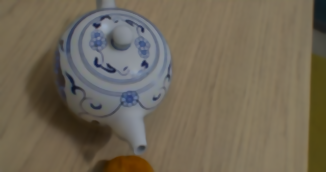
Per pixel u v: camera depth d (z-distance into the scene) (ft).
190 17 1.037
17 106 0.716
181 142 0.814
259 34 1.115
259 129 0.920
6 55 0.763
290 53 1.125
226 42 1.040
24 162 0.667
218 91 0.933
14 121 0.698
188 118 0.855
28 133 0.697
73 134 0.729
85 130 0.743
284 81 1.048
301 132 0.970
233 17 1.110
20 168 0.659
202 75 0.941
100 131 0.755
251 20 1.136
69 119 0.742
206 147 0.832
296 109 1.007
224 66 0.988
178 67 0.924
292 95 1.031
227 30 1.069
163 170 0.763
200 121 0.864
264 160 0.876
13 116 0.703
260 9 1.184
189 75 0.924
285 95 1.020
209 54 0.990
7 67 0.750
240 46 1.054
